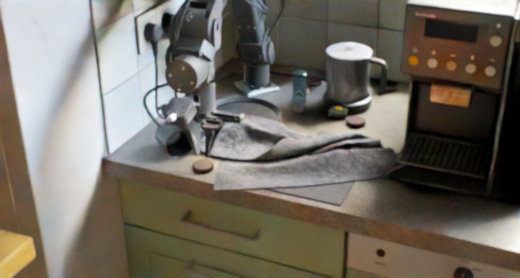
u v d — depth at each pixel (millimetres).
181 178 1358
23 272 1350
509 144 1435
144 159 1416
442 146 1347
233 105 1604
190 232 1465
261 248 1406
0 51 1128
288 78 1783
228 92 1708
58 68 1246
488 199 1278
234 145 1441
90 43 1320
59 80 1254
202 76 1236
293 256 1382
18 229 1301
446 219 1222
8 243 1150
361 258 1318
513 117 1494
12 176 1245
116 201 1502
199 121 1325
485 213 1238
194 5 1275
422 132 1484
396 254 1283
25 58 1162
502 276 1215
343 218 1247
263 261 1419
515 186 1291
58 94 1258
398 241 1222
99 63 1347
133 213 1508
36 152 1230
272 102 1655
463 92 1242
